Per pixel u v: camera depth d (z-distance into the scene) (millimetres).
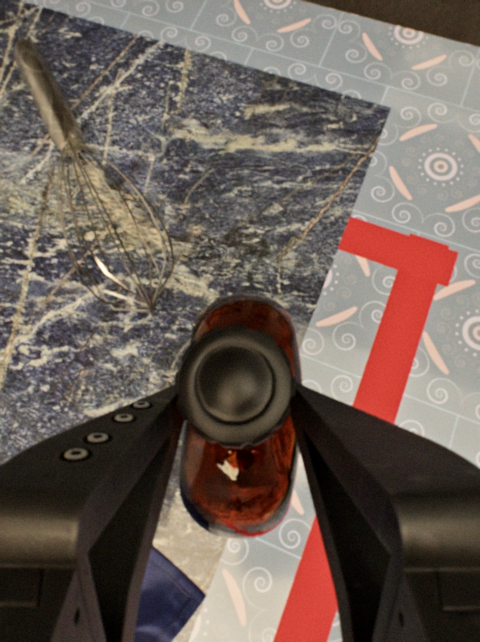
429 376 326
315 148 383
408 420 318
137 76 414
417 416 318
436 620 60
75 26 435
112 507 81
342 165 377
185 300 350
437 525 67
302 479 310
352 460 86
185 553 299
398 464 80
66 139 357
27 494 70
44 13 441
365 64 408
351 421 103
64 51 426
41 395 334
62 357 341
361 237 359
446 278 346
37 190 384
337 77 405
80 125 401
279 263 355
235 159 384
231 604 291
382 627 75
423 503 69
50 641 58
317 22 424
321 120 391
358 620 92
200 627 288
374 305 343
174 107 402
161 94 407
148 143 393
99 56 423
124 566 98
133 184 344
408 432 95
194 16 433
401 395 323
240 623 287
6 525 68
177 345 340
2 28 438
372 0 1609
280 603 290
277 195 372
